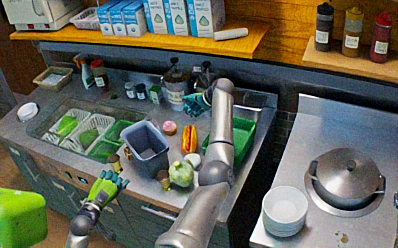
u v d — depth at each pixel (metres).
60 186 1.685
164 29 1.240
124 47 1.686
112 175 1.069
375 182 1.018
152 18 1.227
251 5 1.231
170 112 1.561
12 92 2.854
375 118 1.272
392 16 0.989
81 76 1.961
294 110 1.515
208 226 0.656
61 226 2.108
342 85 1.310
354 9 0.947
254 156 1.280
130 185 1.238
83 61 1.726
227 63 1.513
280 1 1.165
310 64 1.057
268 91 1.513
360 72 0.985
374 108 1.301
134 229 1.574
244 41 1.126
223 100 0.974
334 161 1.107
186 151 1.313
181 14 1.159
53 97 1.817
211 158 0.862
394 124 1.242
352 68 0.992
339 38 1.149
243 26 1.227
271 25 1.236
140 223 1.481
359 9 1.038
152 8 1.195
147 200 1.206
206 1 1.082
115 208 1.500
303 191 1.117
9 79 2.721
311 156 1.239
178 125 1.480
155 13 1.205
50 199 1.969
